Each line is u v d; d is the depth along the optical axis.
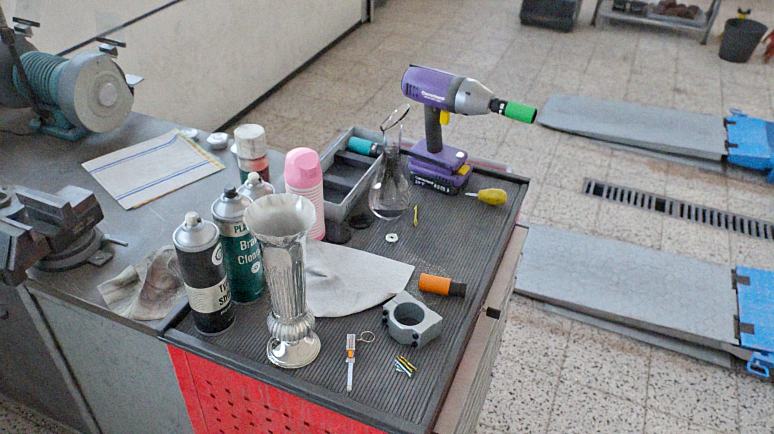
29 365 1.601
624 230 2.797
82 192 1.293
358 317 1.016
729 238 2.776
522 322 2.326
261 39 3.444
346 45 4.395
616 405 2.044
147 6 2.564
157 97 2.775
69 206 1.219
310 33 3.964
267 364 0.933
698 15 4.805
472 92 1.145
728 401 2.072
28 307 1.357
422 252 1.152
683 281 2.414
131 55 2.556
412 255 1.143
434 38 4.557
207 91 3.110
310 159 1.059
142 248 1.324
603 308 2.309
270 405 0.968
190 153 1.623
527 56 4.349
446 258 1.140
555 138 3.440
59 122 1.651
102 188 1.493
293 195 0.820
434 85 1.171
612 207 2.935
